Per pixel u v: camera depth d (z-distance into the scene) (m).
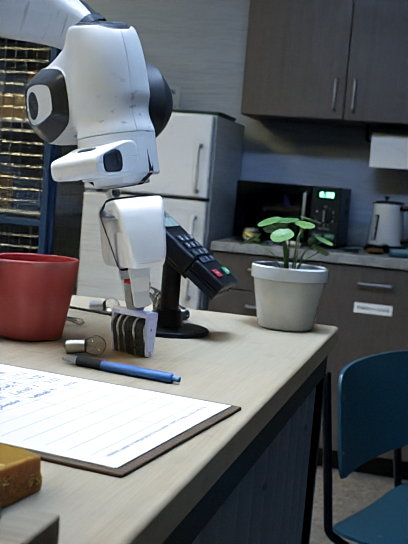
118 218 0.937
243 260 3.726
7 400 0.771
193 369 0.979
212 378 0.942
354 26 3.803
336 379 3.654
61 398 0.793
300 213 3.824
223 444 0.715
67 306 1.083
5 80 4.620
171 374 0.901
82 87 0.984
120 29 0.988
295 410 1.126
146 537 0.540
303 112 3.884
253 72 3.931
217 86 4.324
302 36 3.864
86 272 3.904
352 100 3.790
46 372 0.889
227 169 4.014
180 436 0.709
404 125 3.866
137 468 0.630
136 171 0.985
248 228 3.724
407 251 3.615
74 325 1.195
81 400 0.791
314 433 1.370
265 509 1.065
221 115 3.883
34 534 0.427
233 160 4.100
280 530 1.201
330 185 4.210
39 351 1.008
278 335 1.248
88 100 0.983
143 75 1.001
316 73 3.858
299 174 4.246
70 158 0.954
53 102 1.019
